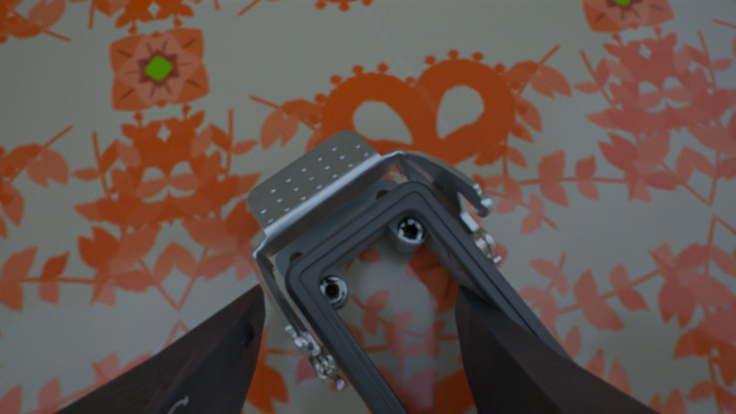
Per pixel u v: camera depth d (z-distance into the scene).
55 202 0.144
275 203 0.122
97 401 0.073
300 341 0.090
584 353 0.133
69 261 0.139
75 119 0.152
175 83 0.156
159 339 0.133
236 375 0.102
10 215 0.142
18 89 0.155
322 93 0.156
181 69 0.158
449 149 0.151
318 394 0.129
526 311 0.106
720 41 0.164
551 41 0.163
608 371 0.132
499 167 0.149
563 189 0.147
